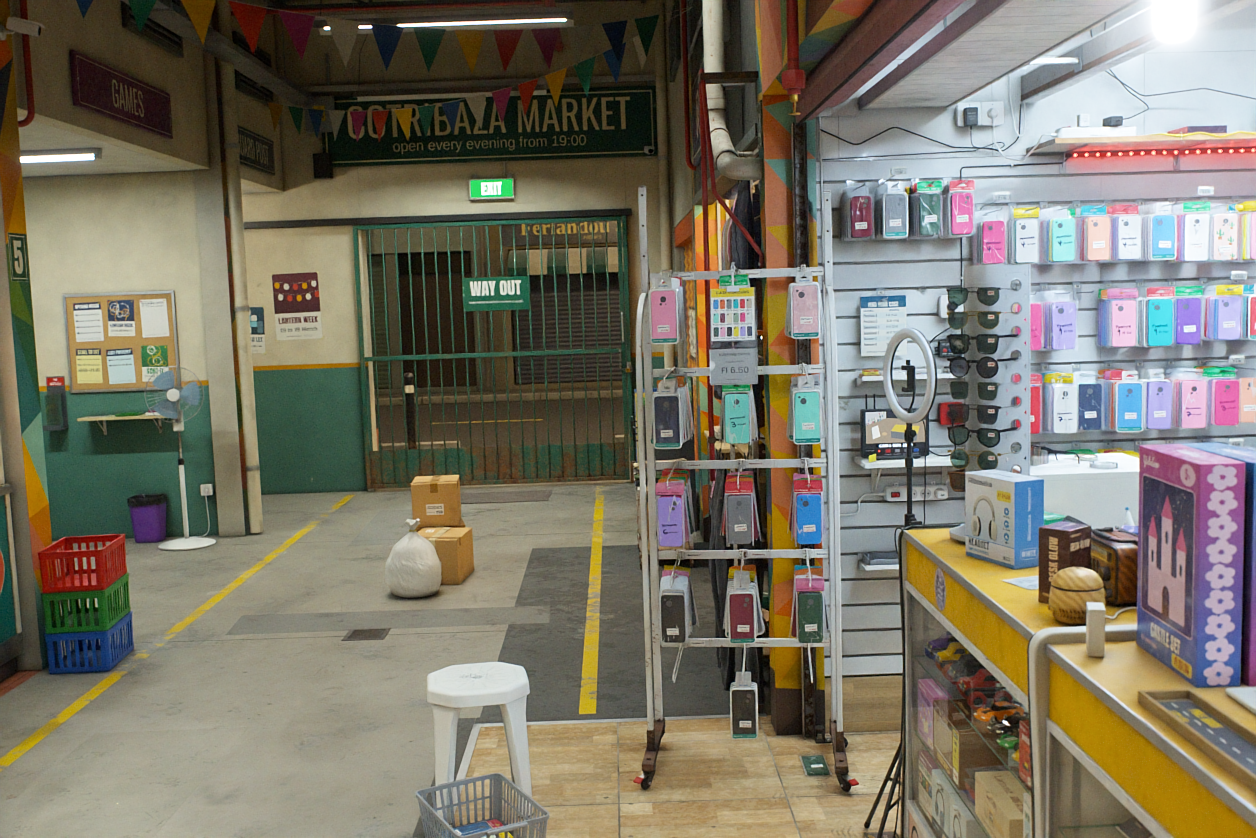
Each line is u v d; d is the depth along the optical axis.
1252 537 1.952
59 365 9.280
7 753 4.850
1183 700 1.909
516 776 4.090
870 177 4.568
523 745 4.102
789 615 4.739
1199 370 4.600
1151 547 2.149
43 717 5.278
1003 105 4.559
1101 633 2.152
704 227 4.757
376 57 11.010
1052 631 2.259
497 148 11.066
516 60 11.026
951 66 3.719
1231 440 4.419
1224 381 4.462
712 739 4.771
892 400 3.595
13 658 5.930
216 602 7.266
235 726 5.095
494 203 11.158
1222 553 1.958
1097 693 2.011
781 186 4.567
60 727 5.144
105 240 9.185
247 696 5.486
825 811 4.073
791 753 4.597
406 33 10.991
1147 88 4.557
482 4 9.289
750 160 4.610
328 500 10.949
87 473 9.368
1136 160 4.571
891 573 4.727
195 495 9.394
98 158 7.696
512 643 6.200
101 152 7.720
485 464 11.343
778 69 4.090
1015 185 4.576
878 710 4.784
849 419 4.663
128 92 7.476
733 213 4.636
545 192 11.152
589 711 5.140
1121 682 2.025
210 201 9.104
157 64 8.053
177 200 9.160
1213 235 4.455
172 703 5.419
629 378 11.248
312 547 8.838
